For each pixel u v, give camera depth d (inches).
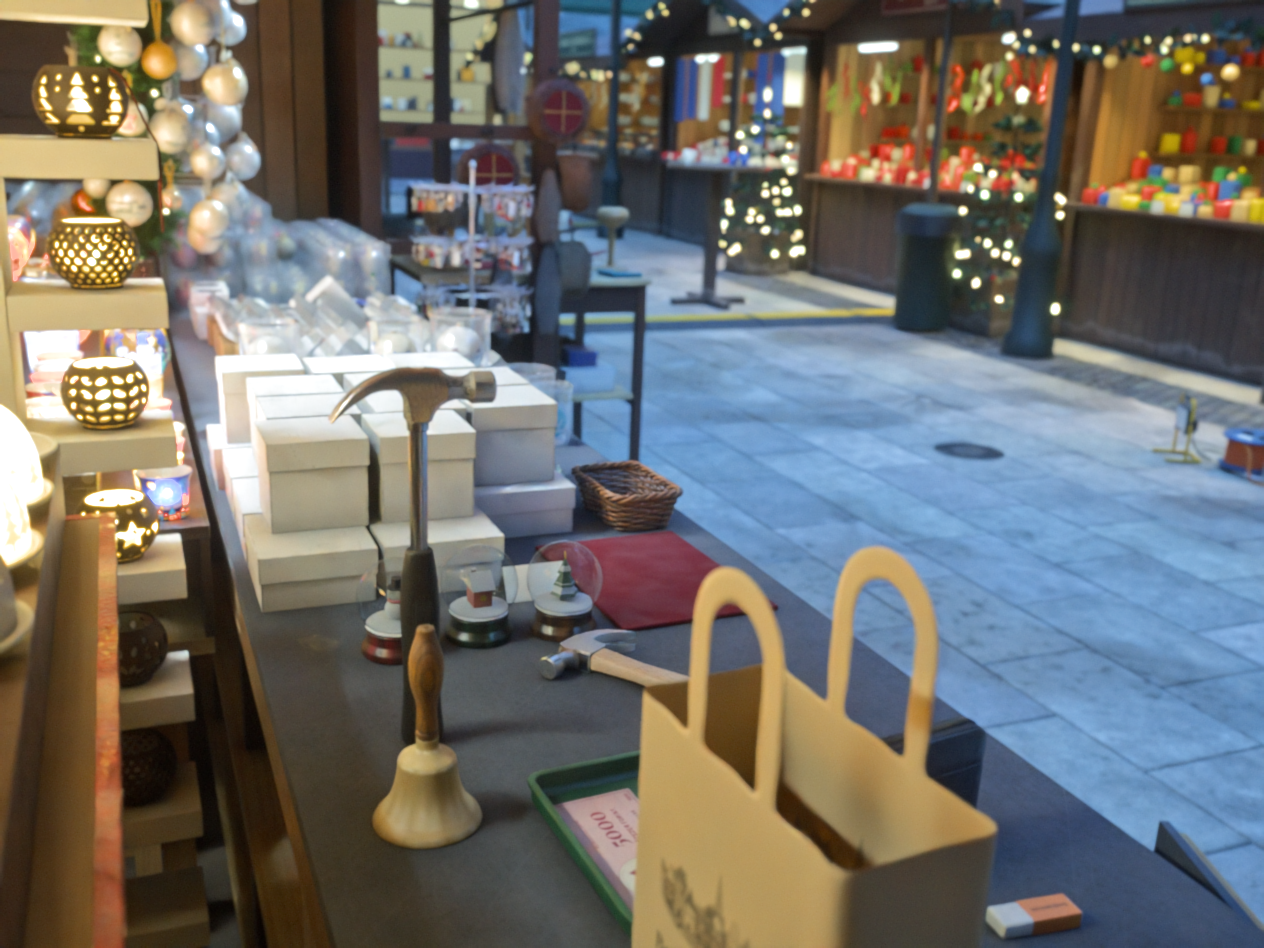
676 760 25.11
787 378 278.77
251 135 158.09
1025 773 40.60
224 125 119.80
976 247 347.89
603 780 38.77
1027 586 156.62
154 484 57.50
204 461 73.02
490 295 138.55
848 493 193.35
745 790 22.66
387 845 35.31
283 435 53.63
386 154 614.78
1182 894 34.42
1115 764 113.07
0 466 31.14
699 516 179.31
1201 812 105.55
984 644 138.36
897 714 44.35
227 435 66.94
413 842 35.17
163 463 51.29
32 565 31.96
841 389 269.52
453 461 55.57
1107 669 133.09
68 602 36.82
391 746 40.80
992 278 337.53
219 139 120.87
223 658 82.73
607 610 52.11
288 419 56.39
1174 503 194.58
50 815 25.88
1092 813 38.36
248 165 119.91
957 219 337.21
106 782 27.17
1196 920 33.30
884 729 43.21
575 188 159.84
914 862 20.70
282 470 52.65
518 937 31.58
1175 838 43.30
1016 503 191.44
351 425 55.74
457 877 33.95
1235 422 252.10
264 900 57.75
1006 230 347.34
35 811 25.68
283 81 157.76
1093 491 199.55
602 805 37.41
